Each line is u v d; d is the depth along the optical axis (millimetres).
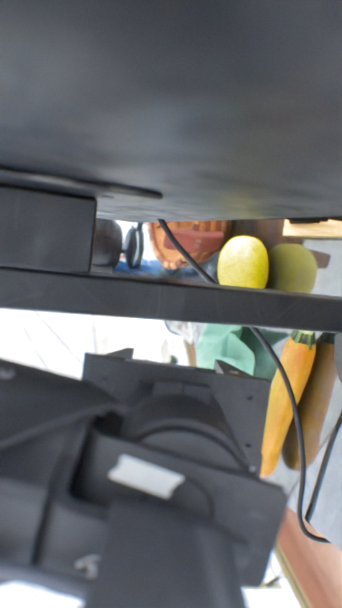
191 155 166
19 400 193
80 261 317
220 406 291
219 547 155
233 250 716
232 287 383
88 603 131
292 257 696
